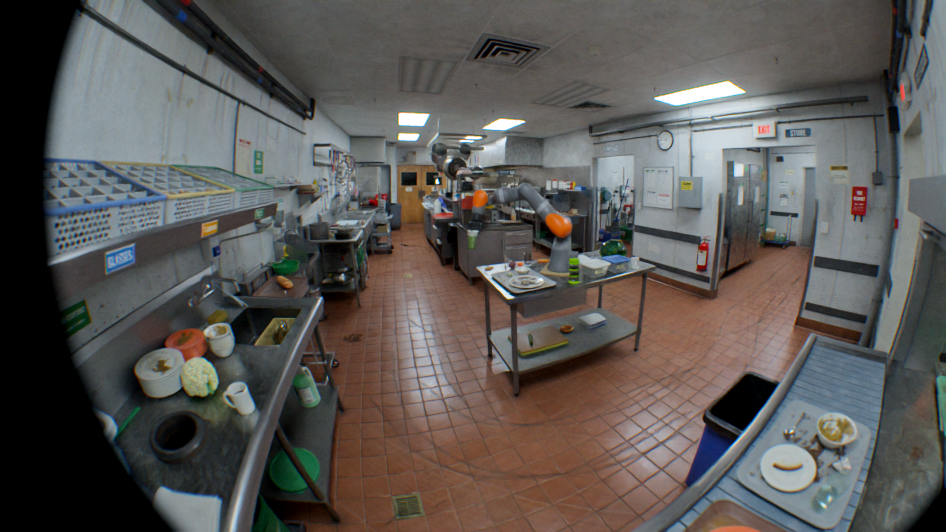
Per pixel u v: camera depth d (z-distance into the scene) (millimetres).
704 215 3675
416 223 9945
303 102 2786
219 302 938
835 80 1824
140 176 376
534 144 7747
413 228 9031
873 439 256
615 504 907
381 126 5428
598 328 2557
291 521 384
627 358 2386
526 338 2325
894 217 1344
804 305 2277
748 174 4425
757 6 1216
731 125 3242
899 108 1093
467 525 769
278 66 1852
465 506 889
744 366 1925
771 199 6432
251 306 1131
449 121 5334
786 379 696
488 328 2425
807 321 2199
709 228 3596
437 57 2329
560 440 1440
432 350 2457
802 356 789
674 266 4129
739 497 337
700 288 3662
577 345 2267
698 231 3761
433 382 1974
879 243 1549
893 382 387
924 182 352
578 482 1088
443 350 2482
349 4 1299
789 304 2873
